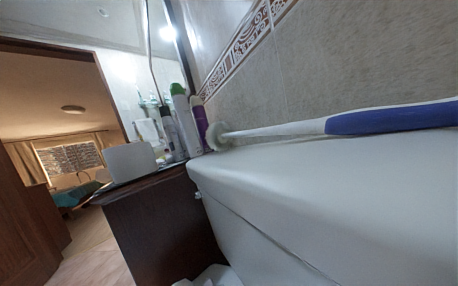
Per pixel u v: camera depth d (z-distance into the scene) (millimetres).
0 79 1440
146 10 805
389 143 83
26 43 939
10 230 774
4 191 810
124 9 987
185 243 372
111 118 3442
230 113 398
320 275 77
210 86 453
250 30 255
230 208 131
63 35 1035
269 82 253
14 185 903
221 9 303
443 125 85
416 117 90
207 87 473
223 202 143
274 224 79
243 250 184
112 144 4273
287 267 104
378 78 140
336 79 169
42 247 911
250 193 92
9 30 892
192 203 392
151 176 313
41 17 902
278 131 180
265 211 83
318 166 78
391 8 122
